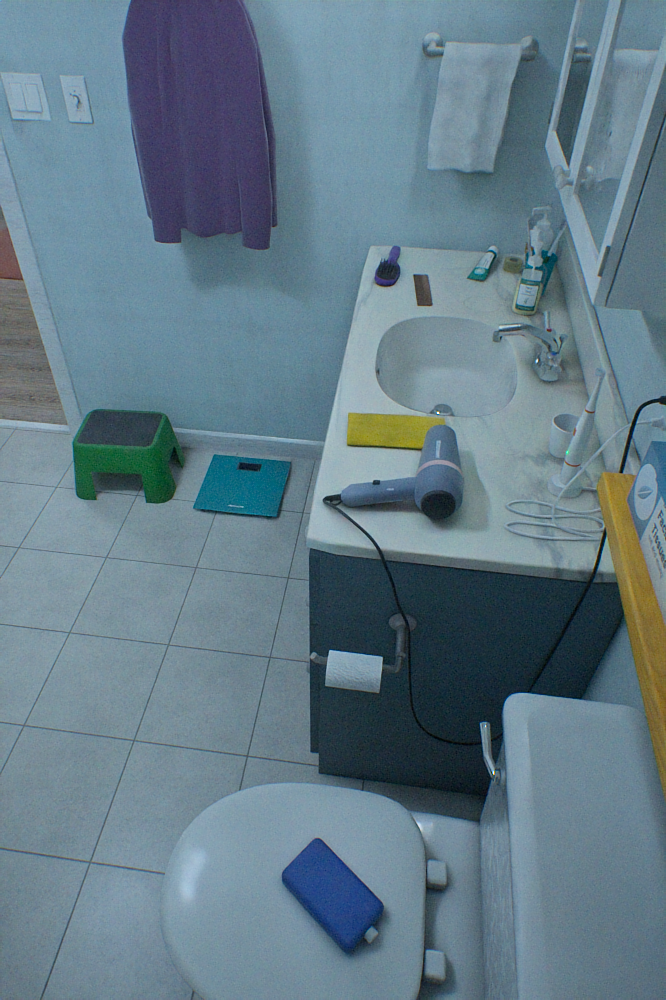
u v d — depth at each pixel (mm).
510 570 1158
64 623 2099
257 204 1882
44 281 2310
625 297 1038
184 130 1771
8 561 2277
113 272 2252
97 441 2385
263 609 2145
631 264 1004
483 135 1744
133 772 1766
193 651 2031
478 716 1481
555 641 1271
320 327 2286
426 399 1744
